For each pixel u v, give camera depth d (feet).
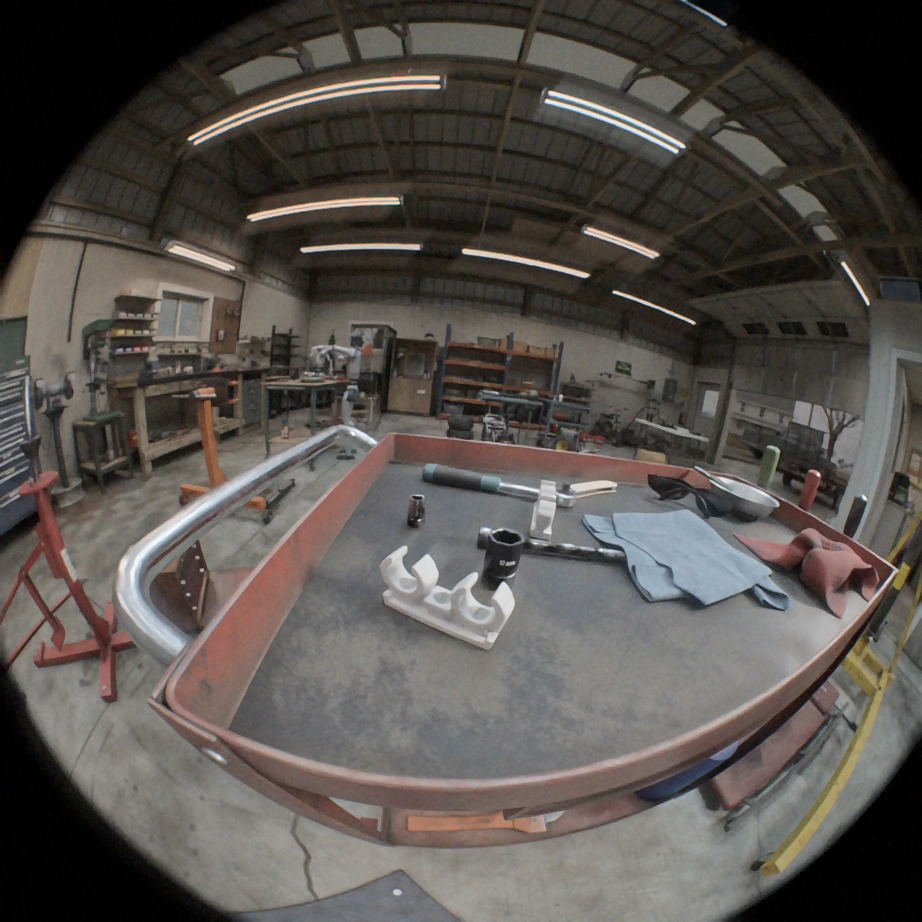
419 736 0.308
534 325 20.345
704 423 21.614
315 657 0.398
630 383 22.199
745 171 3.411
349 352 8.538
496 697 0.390
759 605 0.590
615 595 0.667
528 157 9.442
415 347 19.844
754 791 0.935
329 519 0.716
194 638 2.266
